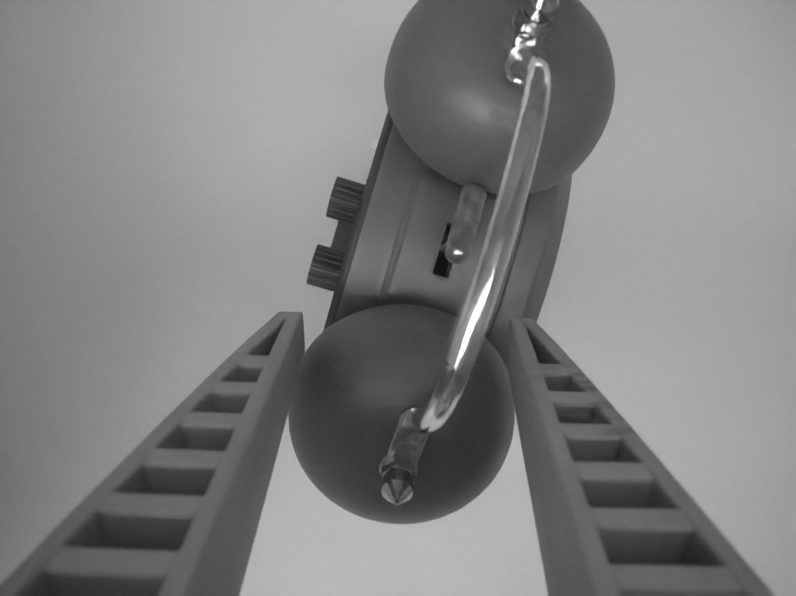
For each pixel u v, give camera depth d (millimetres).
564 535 70
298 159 249
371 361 110
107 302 245
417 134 117
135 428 249
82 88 239
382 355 111
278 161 248
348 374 111
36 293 242
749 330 271
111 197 243
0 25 235
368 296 135
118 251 244
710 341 269
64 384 245
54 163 240
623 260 264
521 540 267
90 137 241
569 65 110
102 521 68
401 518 120
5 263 240
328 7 246
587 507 70
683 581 61
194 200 246
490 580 266
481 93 107
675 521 68
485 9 110
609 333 265
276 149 248
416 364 110
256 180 248
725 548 64
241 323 250
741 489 275
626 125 260
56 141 240
